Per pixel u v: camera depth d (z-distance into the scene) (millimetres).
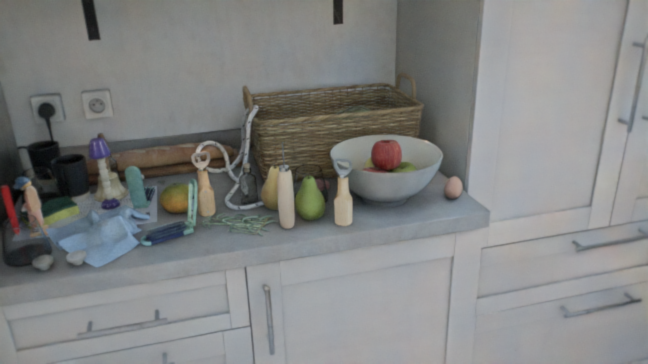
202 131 1629
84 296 1074
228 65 1576
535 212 1458
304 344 1270
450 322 1352
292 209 1162
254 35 1564
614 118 1399
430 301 1320
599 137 1419
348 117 1356
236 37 1553
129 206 1307
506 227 1441
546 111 1346
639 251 1617
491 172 1362
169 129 1601
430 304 1324
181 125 1606
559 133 1381
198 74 1564
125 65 1504
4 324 1052
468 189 1363
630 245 1598
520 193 1421
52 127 1515
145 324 1083
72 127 1529
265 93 1563
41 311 1062
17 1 1381
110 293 1086
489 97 1281
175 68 1541
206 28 1523
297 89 1656
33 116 1492
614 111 1390
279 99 1579
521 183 1409
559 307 1606
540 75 1303
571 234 1510
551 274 1559
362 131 1384
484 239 1437
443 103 1427
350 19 1618
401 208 1257
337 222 1190
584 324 1674
